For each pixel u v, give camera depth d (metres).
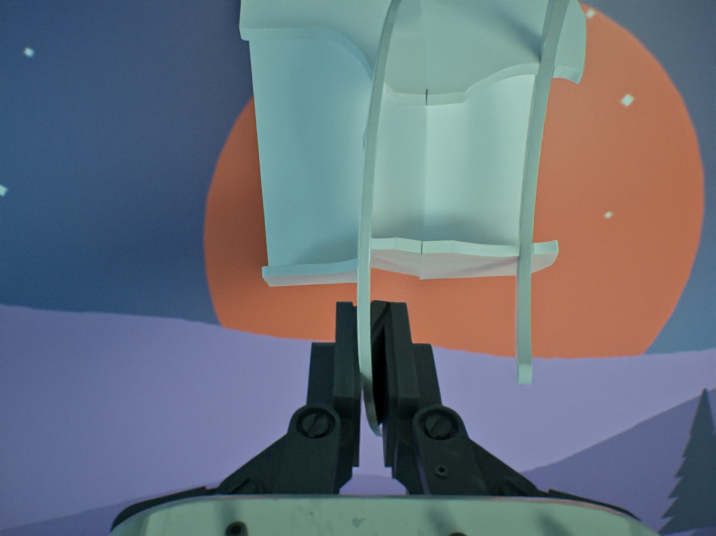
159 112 0.326
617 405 0.433
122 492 0.433
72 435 0.409
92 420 0.406
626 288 0.393
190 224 0.354
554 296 0.392
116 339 0.382
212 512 0.096
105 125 0.327
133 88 0.320
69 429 0.407
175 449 0.421
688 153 0.358
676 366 0.422
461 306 0.390
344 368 0.142
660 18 0.325
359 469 0.440
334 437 0.127
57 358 0.384
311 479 0.118
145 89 0.321
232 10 0.308
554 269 0.383
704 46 0.333
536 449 0.444
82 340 0.380
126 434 0.412
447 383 0.414
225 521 0.095
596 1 0.319
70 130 0.327
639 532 0.095
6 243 0.351
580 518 0.096
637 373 0.422
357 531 0.093
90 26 0.307
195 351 0.389
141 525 0.094
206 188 0.345
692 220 0.376
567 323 0.401
